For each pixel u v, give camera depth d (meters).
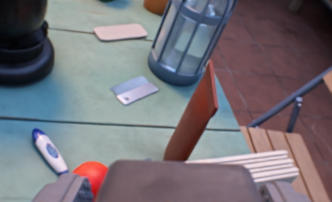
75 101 0.657
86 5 0.865
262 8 2.953
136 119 0.672
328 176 1.879
